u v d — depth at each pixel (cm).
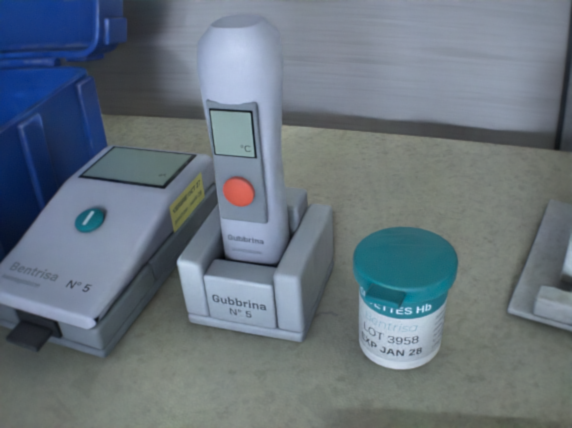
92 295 32.9
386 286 28.8
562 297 33.0
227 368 32.9
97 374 32.7
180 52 64.8
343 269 39.8
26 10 54.5
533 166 49.9
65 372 32.8
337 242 42.4
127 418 30.0
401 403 30.2
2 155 39.5
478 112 58.9
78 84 46.8
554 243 39.7
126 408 30.6
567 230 40.8
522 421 28.3
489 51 55.3
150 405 30.8
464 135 60.7
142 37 65.0
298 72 62.2
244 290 33.2
